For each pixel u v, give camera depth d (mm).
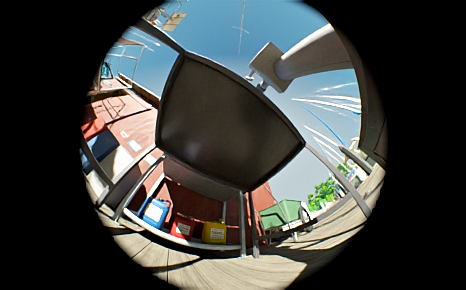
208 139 603
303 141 561
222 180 810
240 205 786
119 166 281
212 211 935
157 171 856
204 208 911
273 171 760
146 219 245
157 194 644
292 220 635
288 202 891
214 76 399
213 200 1097
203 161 709
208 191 980
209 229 509
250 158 685
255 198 1601
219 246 327
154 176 773
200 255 250
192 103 475
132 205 310
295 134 543
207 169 758
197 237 524
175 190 860
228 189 932
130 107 977
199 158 693
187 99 460
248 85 397
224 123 545
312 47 89
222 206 1089
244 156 675
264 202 1620
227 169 750
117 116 598
